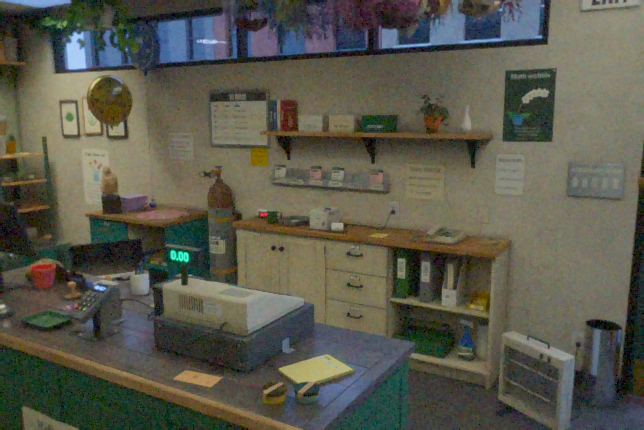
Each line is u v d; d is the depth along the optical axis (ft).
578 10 10.912
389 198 13.555
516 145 11.889
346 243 12.921
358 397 5.459
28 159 20.526
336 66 13.704
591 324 11.455
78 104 18.669
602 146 11.078
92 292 6.933
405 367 6.540
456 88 12.331
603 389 11.031
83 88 18.420
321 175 14.388
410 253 12.628
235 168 15.775
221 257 15.617
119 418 6.182
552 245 11.846
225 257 15.649
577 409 11.062
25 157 20.598
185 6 15.751
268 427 4.991
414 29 10.322
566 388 9.806
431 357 12.518
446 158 12.693
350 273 12.981
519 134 11.819
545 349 10.088
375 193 13.721
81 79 18.399
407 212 13.378
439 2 8.295
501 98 11.890
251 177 15.544
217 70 15.545
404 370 6.521
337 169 14.132
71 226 19.887
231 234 15.699
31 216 20.992
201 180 16.482
